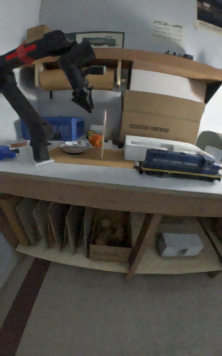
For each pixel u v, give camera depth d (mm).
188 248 777
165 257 835
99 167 472
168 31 636
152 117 723
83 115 1024
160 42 689
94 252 756
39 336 459
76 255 832
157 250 890
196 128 713
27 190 436
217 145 722
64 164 478
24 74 747
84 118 1035
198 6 472
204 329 470
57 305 648
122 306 675
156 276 862
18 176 406
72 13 624
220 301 607
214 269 704
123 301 705
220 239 930
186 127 720
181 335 472
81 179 385
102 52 567
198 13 506
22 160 495
